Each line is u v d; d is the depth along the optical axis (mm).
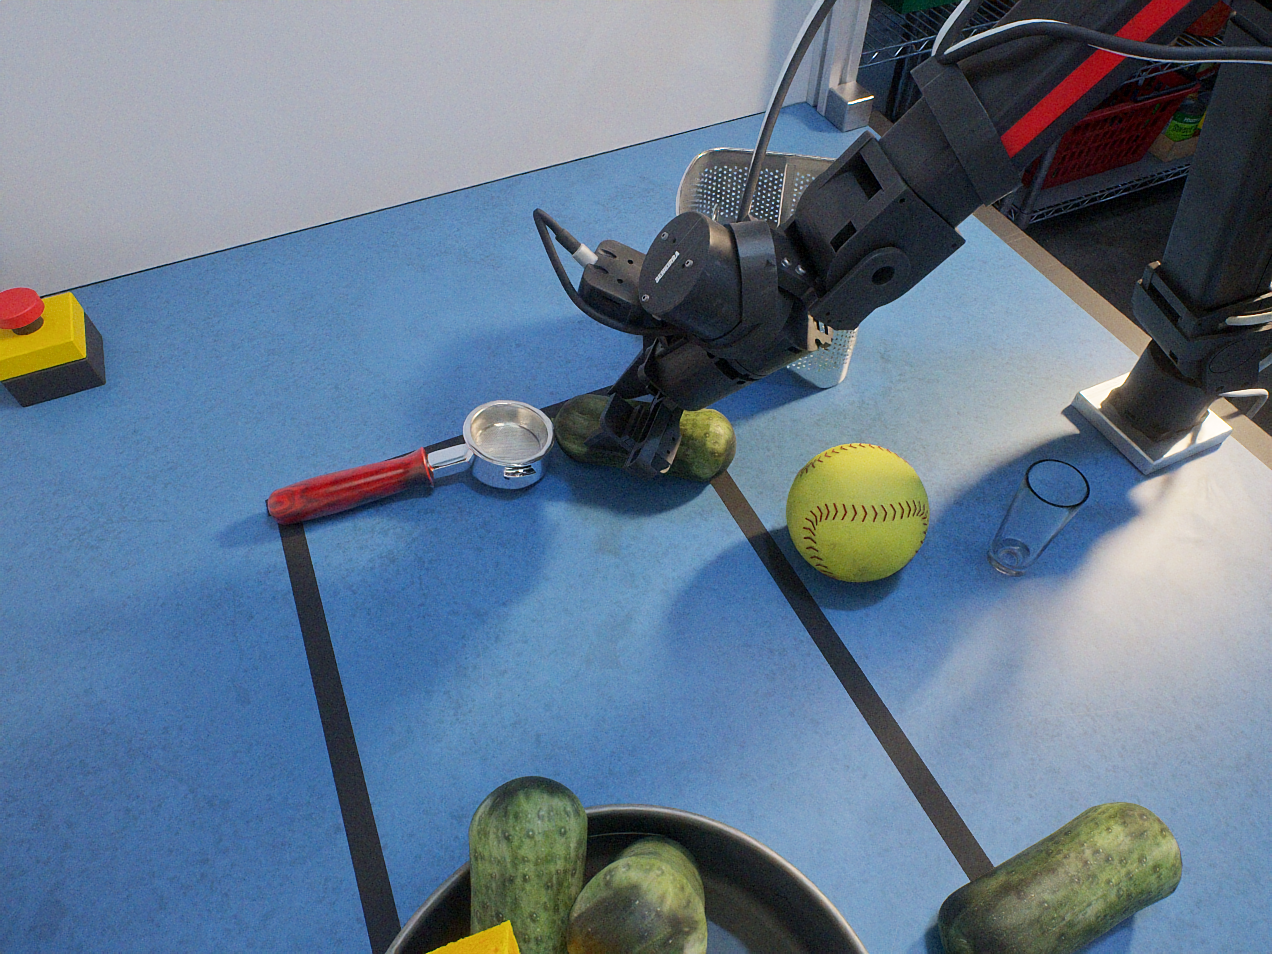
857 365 739
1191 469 663
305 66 757
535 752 531
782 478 663
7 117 692
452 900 412
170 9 684
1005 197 1898
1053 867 438
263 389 729
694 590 601
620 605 595
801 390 721
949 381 726
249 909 477
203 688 560
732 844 422
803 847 494
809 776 520
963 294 795
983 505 644
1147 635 576
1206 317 549
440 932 423
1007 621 583
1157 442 660
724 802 511
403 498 655
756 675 561
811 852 492
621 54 874
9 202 738
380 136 832
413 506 650
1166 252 567
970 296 793
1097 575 605
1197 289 546
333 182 846
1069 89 403
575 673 563
